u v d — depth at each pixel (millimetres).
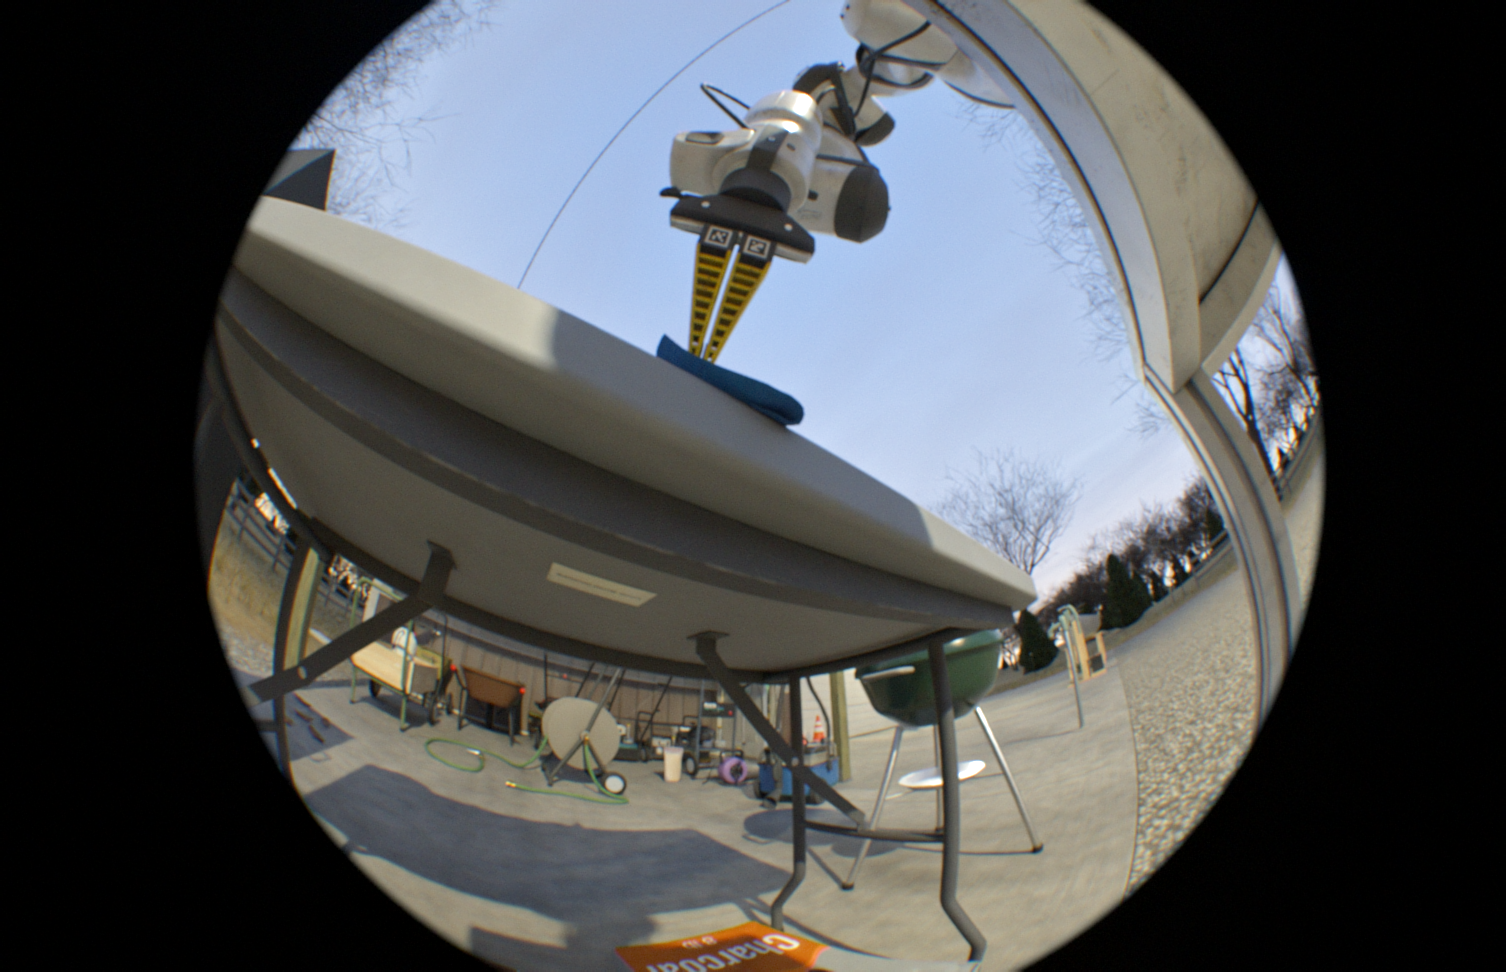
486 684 1846
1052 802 496
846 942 185
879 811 595
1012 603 400
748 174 219
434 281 88
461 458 106
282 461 130
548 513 124
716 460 149
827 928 250
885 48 164
